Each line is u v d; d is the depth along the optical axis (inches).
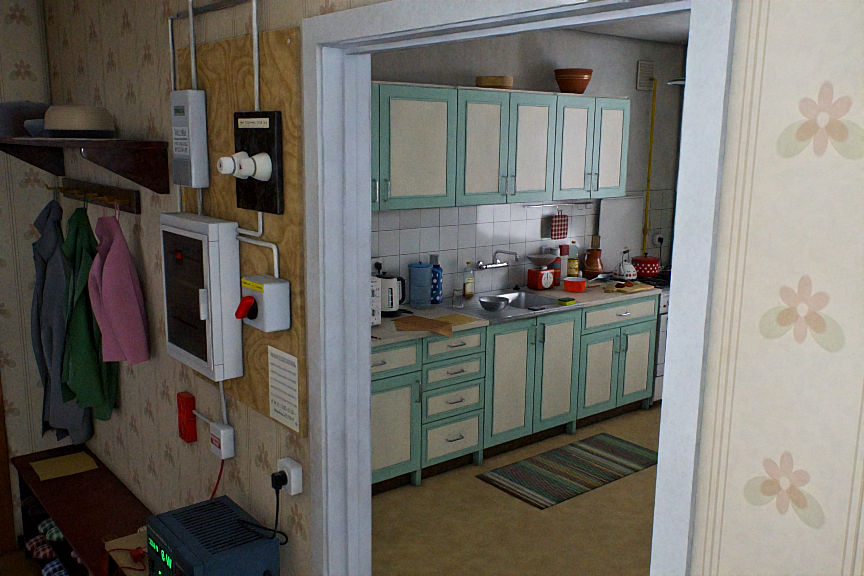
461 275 197.04
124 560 88.60
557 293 202.44
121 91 106.34
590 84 215.98
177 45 90.25
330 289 71.12
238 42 77.39
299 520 79.75
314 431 74.33
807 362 37.34
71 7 119.00
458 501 161.45
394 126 162.54
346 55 67.85
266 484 84.83
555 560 139.52
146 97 99.52
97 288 109.12
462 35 56.03
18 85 130.04
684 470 42.76
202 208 88.58
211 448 91.58
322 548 75.62
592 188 204.31
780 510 39.23
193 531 81.11
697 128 39.90
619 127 207.11
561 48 206.84
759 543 40.32
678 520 43.43
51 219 126.75
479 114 176.36
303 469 77.89
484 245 200.33
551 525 152.04
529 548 143.44
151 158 94.92
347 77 68.25
